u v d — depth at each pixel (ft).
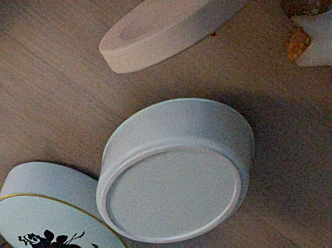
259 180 1.194
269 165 1.162
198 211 1.114
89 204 1.247
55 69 1.119
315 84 1.019
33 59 1.114
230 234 1.318
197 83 1.071
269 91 1.049
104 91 1.129
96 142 1.220
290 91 1.040
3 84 1.170
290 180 1.176
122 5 0.999
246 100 1.073
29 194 1.235
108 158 1.109
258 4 0.945
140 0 0.986
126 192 1.118
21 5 1.041
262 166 1.168
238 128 1.035
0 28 1.083
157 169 1.064
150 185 1.093
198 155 1.023
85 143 1.229
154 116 1.057
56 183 1.248
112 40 0.840
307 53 0.944
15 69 1.139
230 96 1.074
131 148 1.052
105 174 1.101
